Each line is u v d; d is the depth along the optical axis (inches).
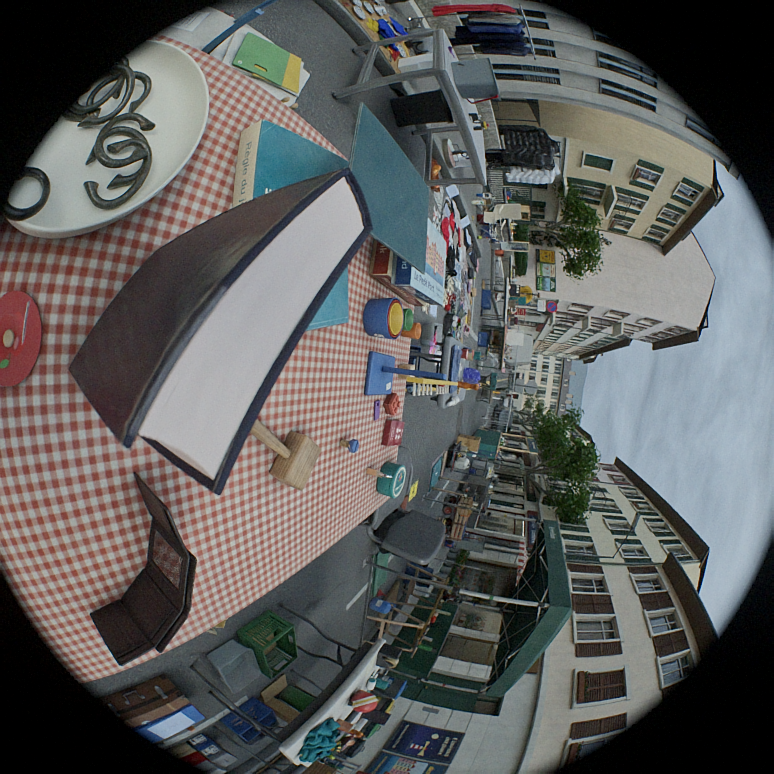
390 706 83.74
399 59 58.57
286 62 28.04
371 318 21.98
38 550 3.23
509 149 98.34
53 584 3.30
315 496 19.79
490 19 36.26
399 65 59.19
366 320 22.24
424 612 154.41
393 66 57.22
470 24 45.57
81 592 4.52
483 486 331.53
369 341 23.92
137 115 3.74
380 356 24.98
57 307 4.64
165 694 18.43
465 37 56.17
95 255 5.53
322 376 18.90
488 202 259.85
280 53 25.39
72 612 3.57
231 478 12.93
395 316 23.91
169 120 5.28
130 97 2.73
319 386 18.75
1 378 2.64
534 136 92.01
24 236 2.36
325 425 19.95
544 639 73.10
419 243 17.20
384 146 11.38
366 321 22.28
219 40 12.65
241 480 13.54
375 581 118.51
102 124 2.82
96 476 6.55
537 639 74.48
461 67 36.65
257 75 25.51
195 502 10.93
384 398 28.16
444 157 116.48
